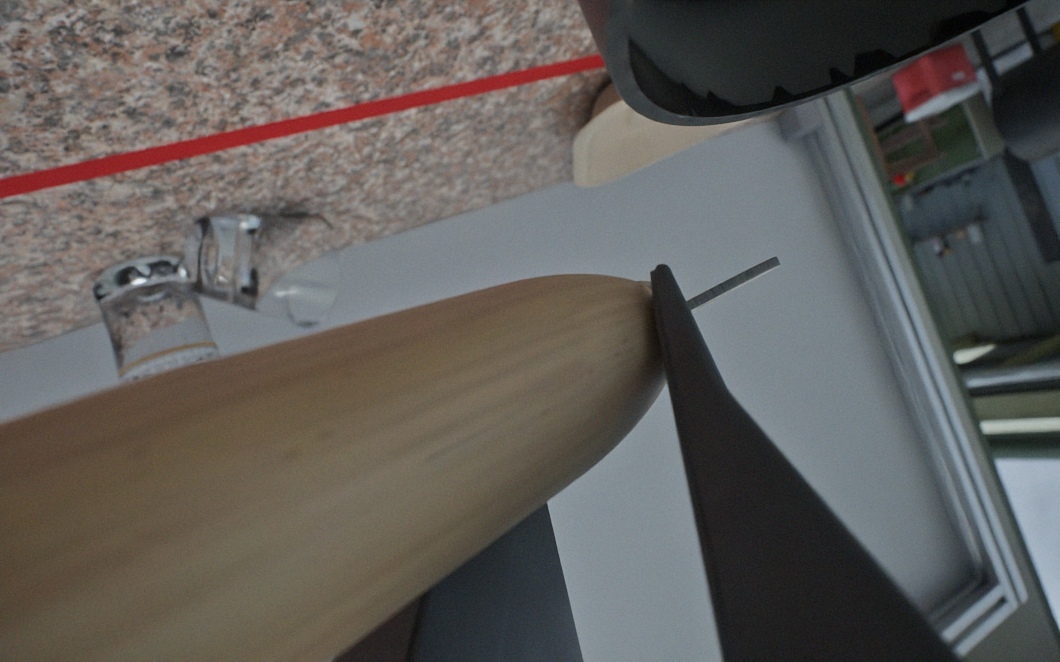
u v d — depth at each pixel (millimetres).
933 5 138
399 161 485
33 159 303
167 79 286
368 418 55
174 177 372
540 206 727
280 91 331
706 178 816
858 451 824
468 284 682
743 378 782
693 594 709
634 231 765
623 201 767
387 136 434
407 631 80
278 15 276
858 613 53
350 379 57
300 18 283
